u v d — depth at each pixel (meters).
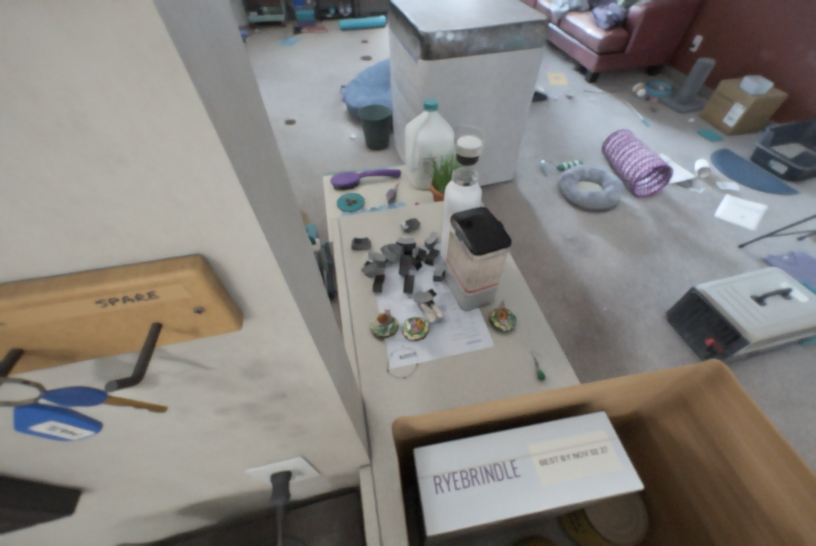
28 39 0.103
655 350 1.701
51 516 0.336
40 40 0.103
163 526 0.555
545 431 0.331
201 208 0.154
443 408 0.622
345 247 0.872
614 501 0.442
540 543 0.452
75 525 0.443
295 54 4.163
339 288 0.791
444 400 0.631
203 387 0.269
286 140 2.930
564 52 4.207
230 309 0.192
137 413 0.275
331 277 1.913
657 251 2.121
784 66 2.823
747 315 1.489
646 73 3.794
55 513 0.334
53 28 0.102
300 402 0.330
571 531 0.485
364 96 3.080
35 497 0.318
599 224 2.274
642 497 0.460
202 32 0.138
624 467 0.312
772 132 2.540
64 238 0.150
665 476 0.414
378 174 1.188
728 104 2.935
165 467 0.374
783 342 1.567
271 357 0.259
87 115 0.119
